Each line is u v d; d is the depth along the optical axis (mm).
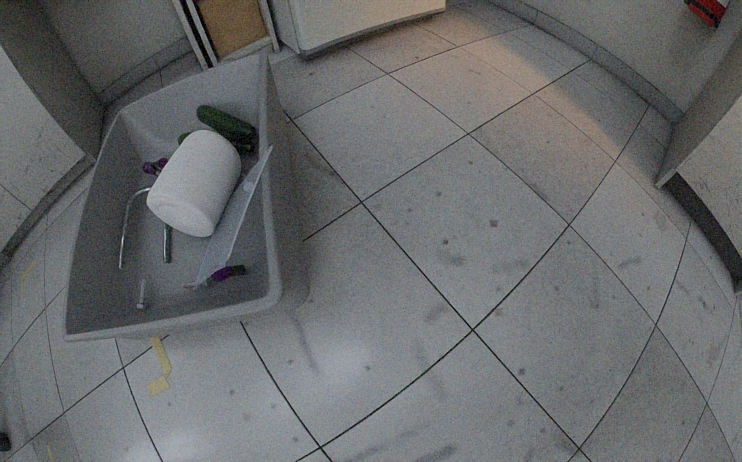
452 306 438
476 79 728
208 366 379
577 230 498
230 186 399
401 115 648
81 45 541
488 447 323
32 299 386
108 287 316
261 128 365
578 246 481
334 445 331
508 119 647
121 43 671
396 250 484
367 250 484
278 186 362
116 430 288
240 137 432
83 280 273
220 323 359
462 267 467
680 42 512
